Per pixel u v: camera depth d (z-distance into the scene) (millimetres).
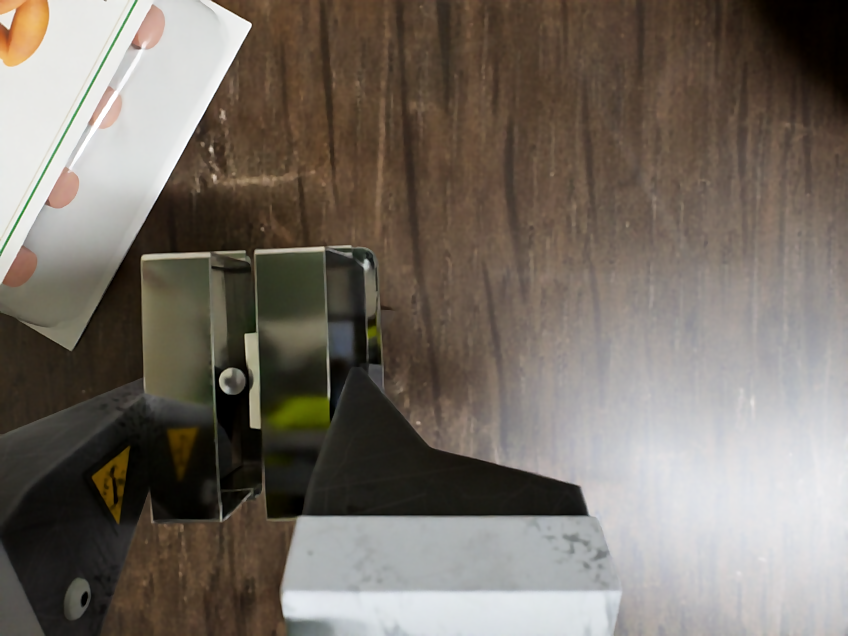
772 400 204
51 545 92
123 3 179
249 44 210
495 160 207
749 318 204
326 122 209
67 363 215
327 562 72
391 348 210
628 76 204
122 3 179
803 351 203
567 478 208
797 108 202
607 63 204
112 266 212
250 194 211
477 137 207
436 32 207
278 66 209
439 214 208
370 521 78
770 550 205
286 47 209
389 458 95
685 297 205
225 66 209
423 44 207
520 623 72
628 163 205
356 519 78
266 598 214
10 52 181
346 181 209
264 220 211
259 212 211
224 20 209
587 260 206
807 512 204
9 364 216
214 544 214
